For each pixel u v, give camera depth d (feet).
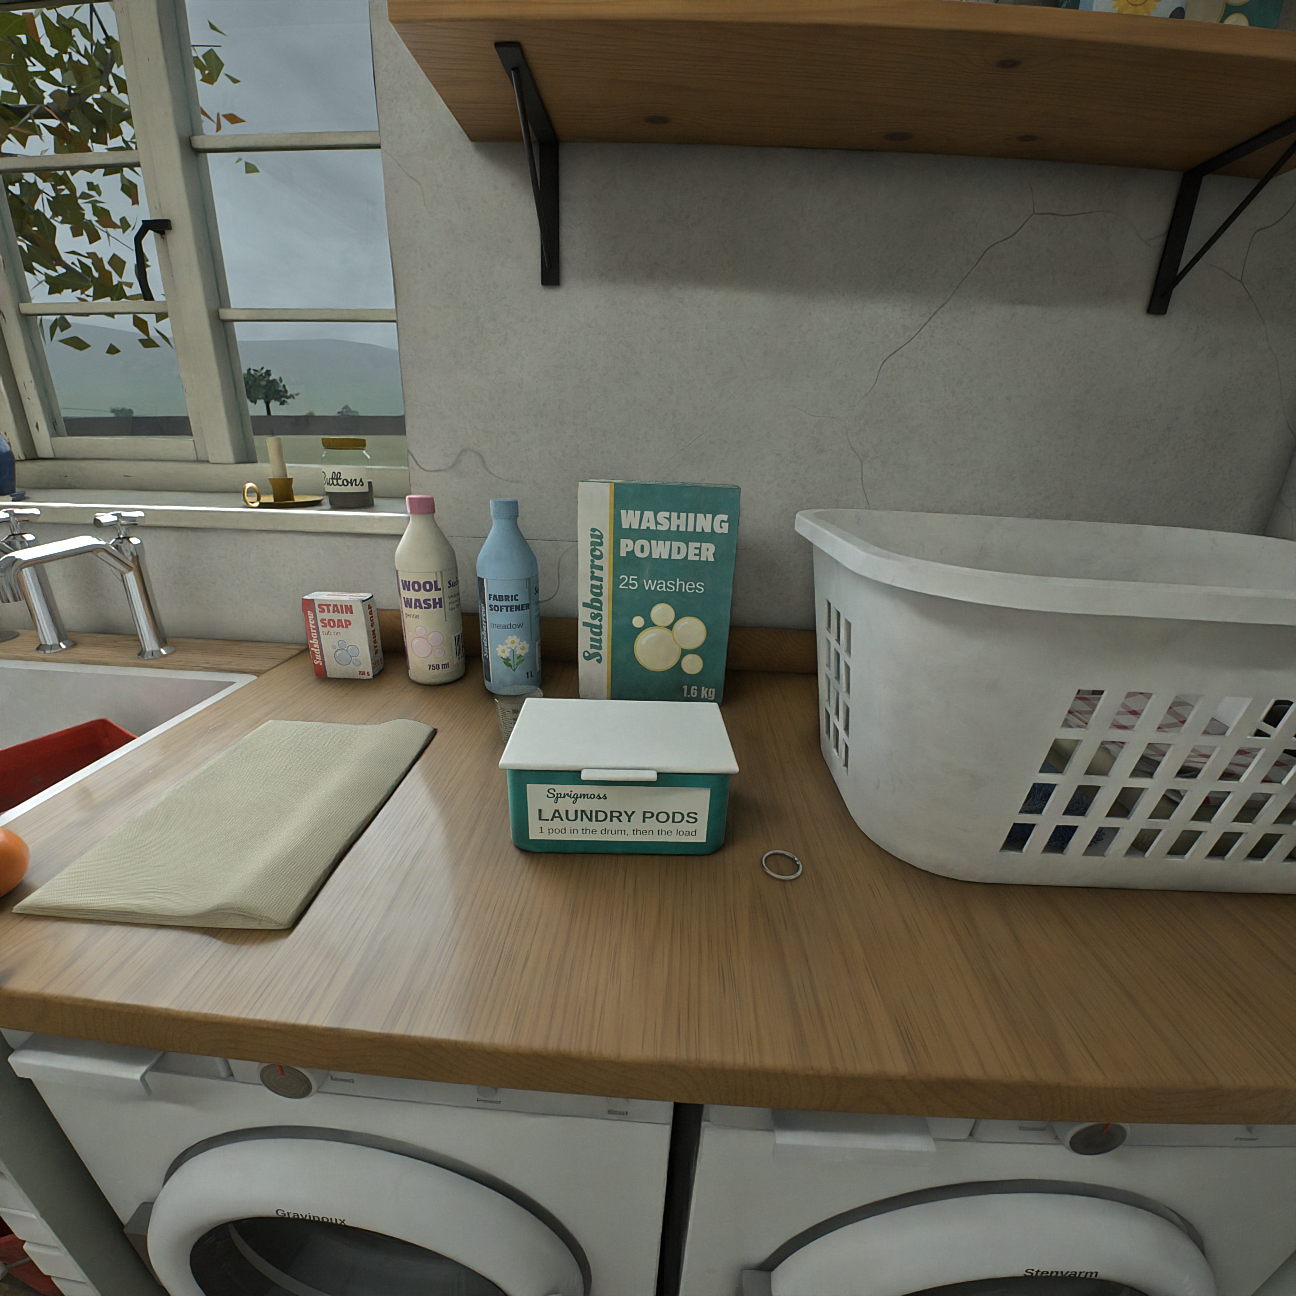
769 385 2.483
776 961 1.257
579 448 2.619
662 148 2.185
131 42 2.811
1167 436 2.459
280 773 1.841
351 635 2.549
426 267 2.383
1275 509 2.535
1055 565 2.175
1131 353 2.349
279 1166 1.487
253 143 2.974
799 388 2.483
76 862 1.406
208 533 2.851
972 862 1.468
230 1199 1.470
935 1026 1.118
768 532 2.712
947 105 1.821
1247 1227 1.549
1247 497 2.534
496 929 1.313
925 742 1.363
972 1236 1.422
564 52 1.655
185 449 3.577
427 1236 1.464
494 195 2.271
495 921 1.335
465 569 2.851
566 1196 1.614
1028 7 1.449
